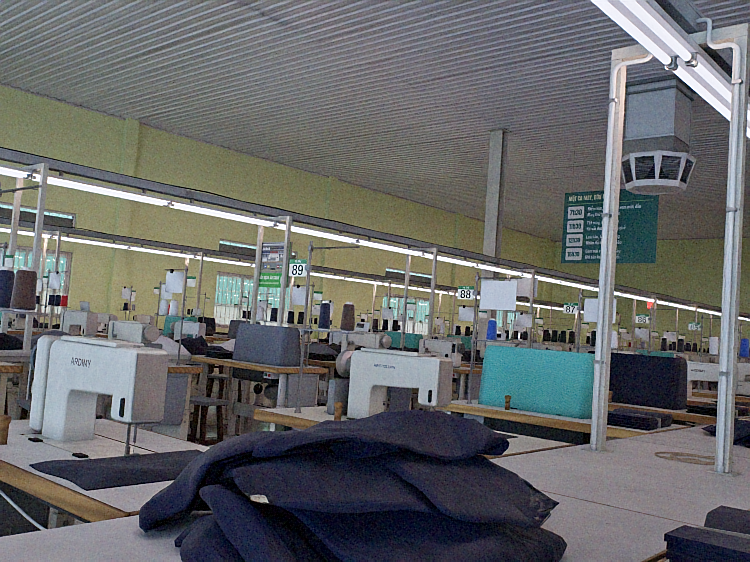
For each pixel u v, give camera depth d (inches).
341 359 117.44
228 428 257.85
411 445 49.67
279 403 222.05
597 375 98.11
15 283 74.19
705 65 98.16
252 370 237.10
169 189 254.88
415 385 107.52
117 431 85.89
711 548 45.30
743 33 90.77
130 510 52.66
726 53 103.51
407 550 38.79
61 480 60.07
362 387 114.21
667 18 85.93
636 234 505.01
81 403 78.50
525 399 146.59
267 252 295.90
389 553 37.99
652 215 499.00
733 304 88.58
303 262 118.45
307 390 227.65
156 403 70.84
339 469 44.86
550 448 98.09
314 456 48.61
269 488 40.21
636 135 405.38
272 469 42.03
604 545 52.68
